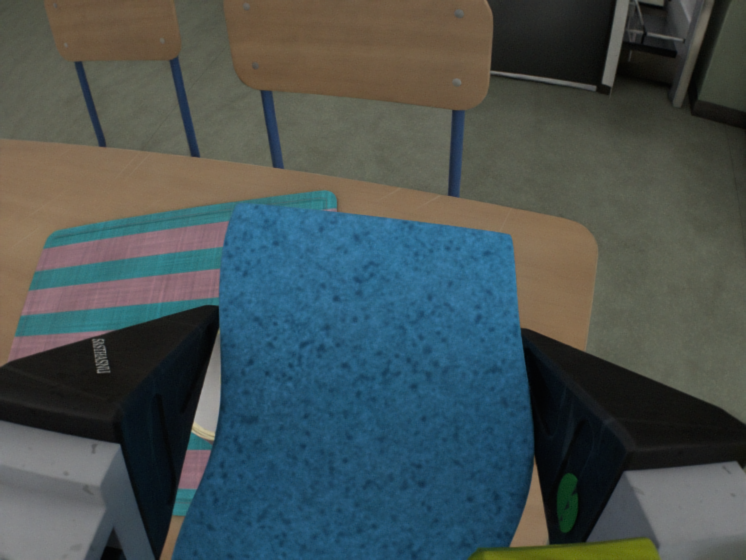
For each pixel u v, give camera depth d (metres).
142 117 1.888
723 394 1.046
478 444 0.101
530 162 1.498
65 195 0.541
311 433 0.103
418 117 1.661
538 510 0.312
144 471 0.072
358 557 0.096
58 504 0.056
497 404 0.103
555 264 0.412
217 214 0.482
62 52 0.901
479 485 0.099
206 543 0.097
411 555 0.095
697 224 1.309
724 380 1.064
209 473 0.101
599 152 1.492
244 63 0.704
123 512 0.063
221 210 0.484
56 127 1.980
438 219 0.451
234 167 0.520
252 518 0.098
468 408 0.103
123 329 0.096
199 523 0.098
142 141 1.799
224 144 1.712
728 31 1.250
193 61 2.065
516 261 0.418
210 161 0.531
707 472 0.067
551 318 0.386
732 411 1.021
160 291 0.441
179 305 0.431
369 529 0.097
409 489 0.099
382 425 0.103
